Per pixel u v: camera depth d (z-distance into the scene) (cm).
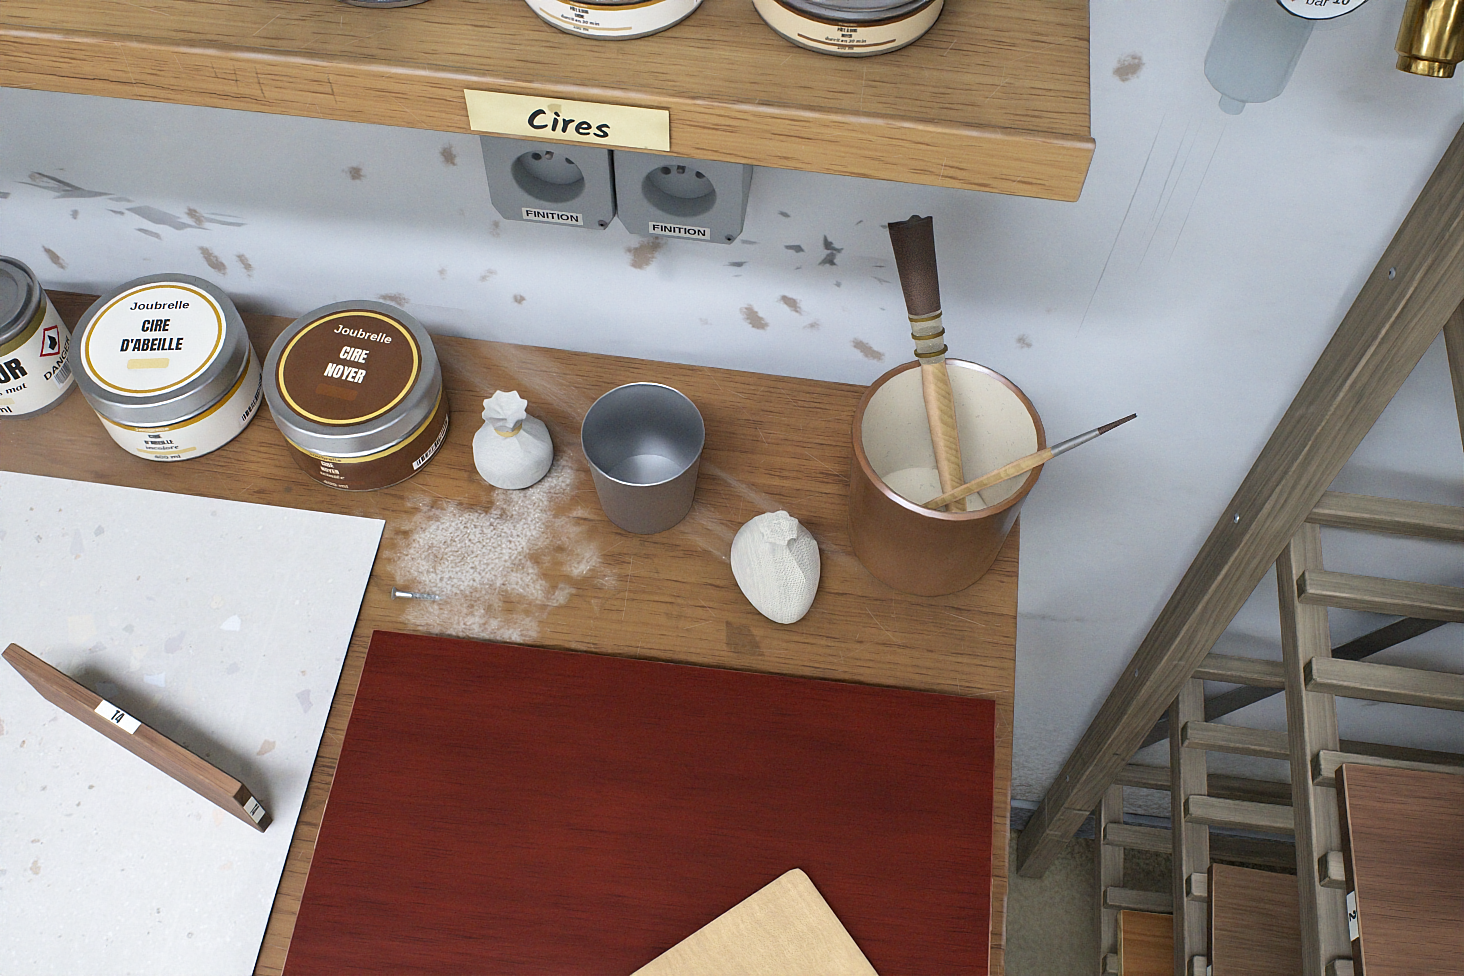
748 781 72.6
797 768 73.0
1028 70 52.4
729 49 52.6
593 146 52.6
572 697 74.8
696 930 68.6
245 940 72.9
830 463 89.4
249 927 73.3
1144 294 84.7
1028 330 89.0
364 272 92.8
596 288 91.1
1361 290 78.6
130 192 88.8
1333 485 99.0
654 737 73.7
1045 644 125.8
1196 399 92.7
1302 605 91.5
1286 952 102.3
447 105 51.7
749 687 75.3
